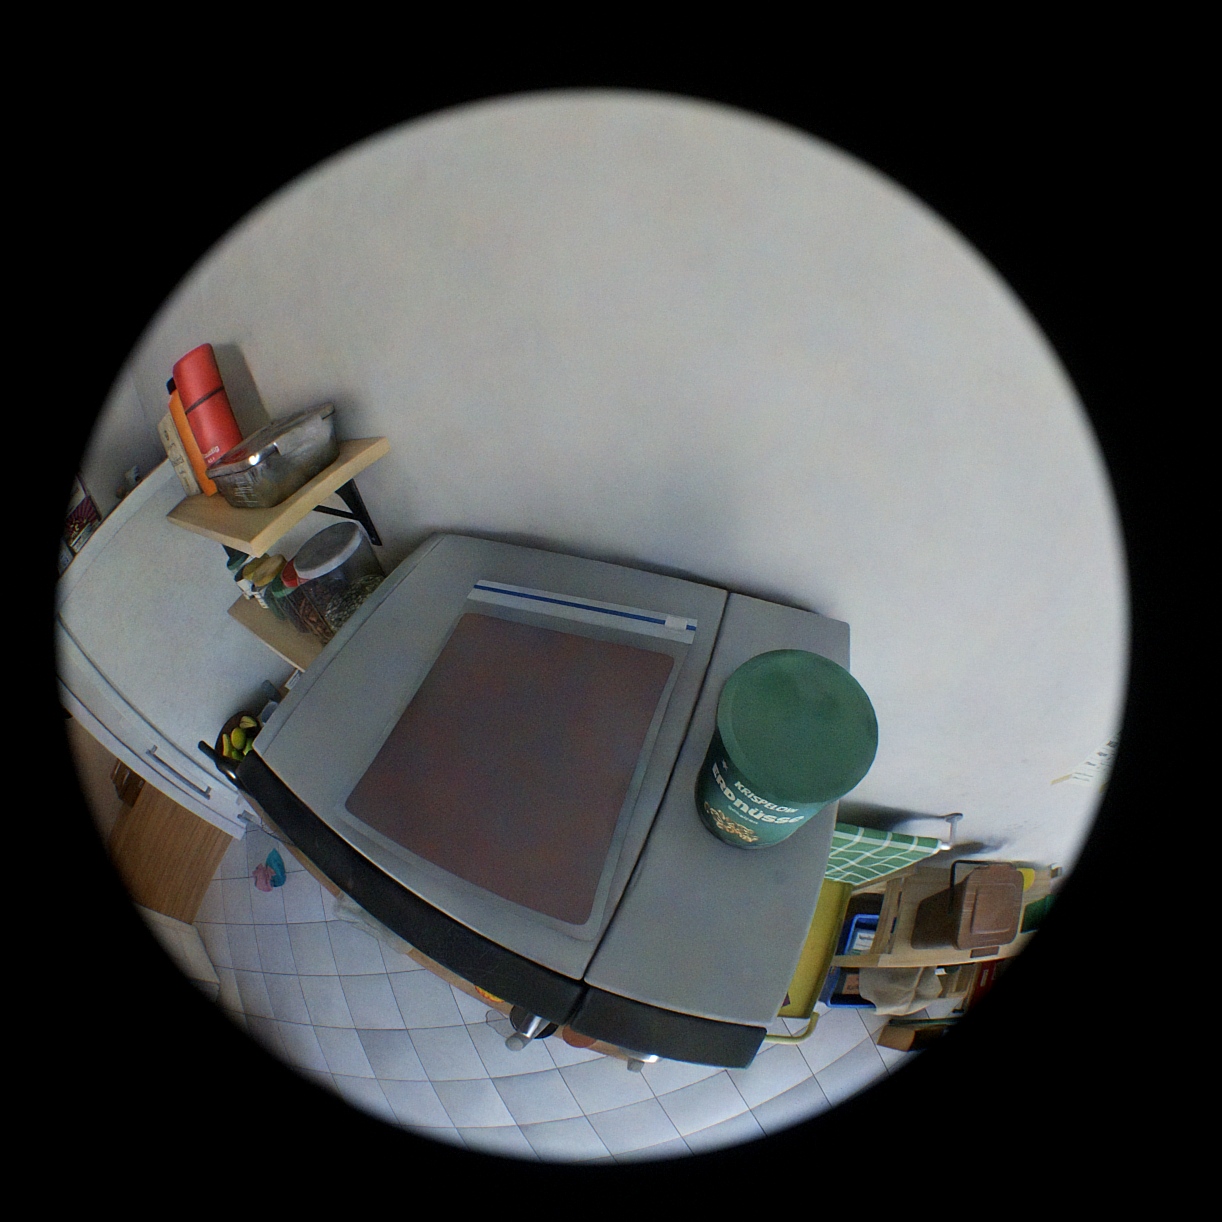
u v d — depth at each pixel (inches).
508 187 6.38
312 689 11.92
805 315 7.03
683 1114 26.44
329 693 11.77
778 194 4.68
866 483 9.48
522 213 7.09
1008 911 12.60
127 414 24.38
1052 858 15.98
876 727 5.78
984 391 5.55
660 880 7.66
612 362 10.20
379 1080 28.77
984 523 7.95
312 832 8.58
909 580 10.75
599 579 14.19
